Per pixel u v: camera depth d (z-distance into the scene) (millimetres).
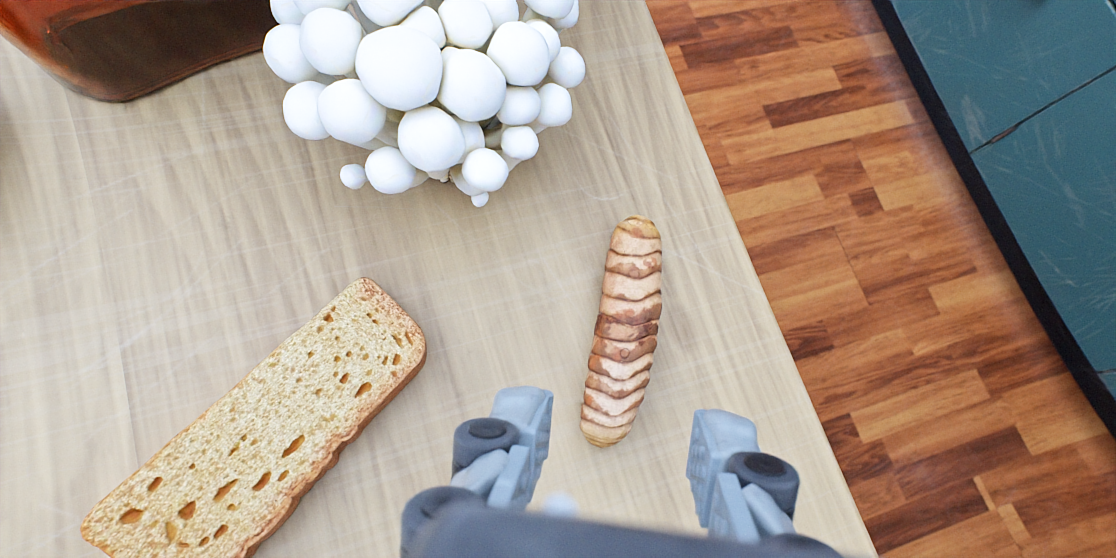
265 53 187
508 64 181
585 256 246
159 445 200
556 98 200
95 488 194
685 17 1473
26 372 200
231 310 215
